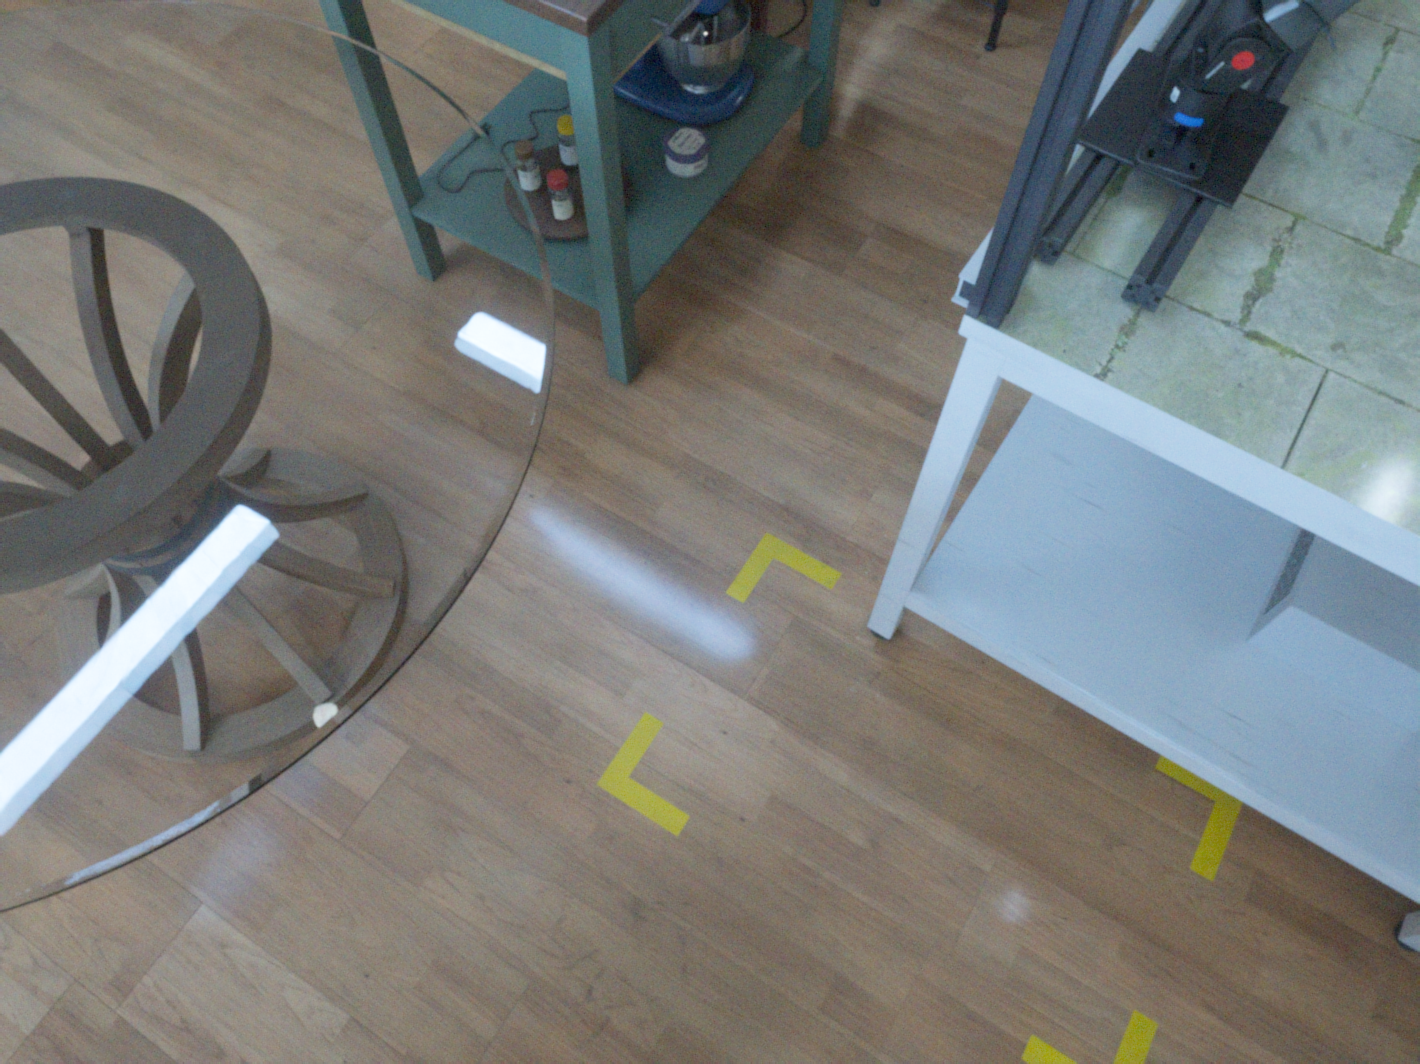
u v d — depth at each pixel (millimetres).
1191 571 1747
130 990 1661
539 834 1775
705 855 1759
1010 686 1899
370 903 1723
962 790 1811
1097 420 1162
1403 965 1679
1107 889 1734
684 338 2270
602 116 1608
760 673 1911
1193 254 1181
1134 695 1646
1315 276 1166
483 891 1732
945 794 1807
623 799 1802
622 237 1861
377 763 1832
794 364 2237
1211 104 1154
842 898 1727
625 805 1798
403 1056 1618
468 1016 1644
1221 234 1195
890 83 2650
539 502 2078
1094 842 1769
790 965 1679
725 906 1721
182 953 1687
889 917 1713
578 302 2317
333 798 1804
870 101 2619
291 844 1767
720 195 2170
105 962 1680
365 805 1798
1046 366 1128
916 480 2103
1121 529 1785
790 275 2353
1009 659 1710
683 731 1859
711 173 2199
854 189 2478
